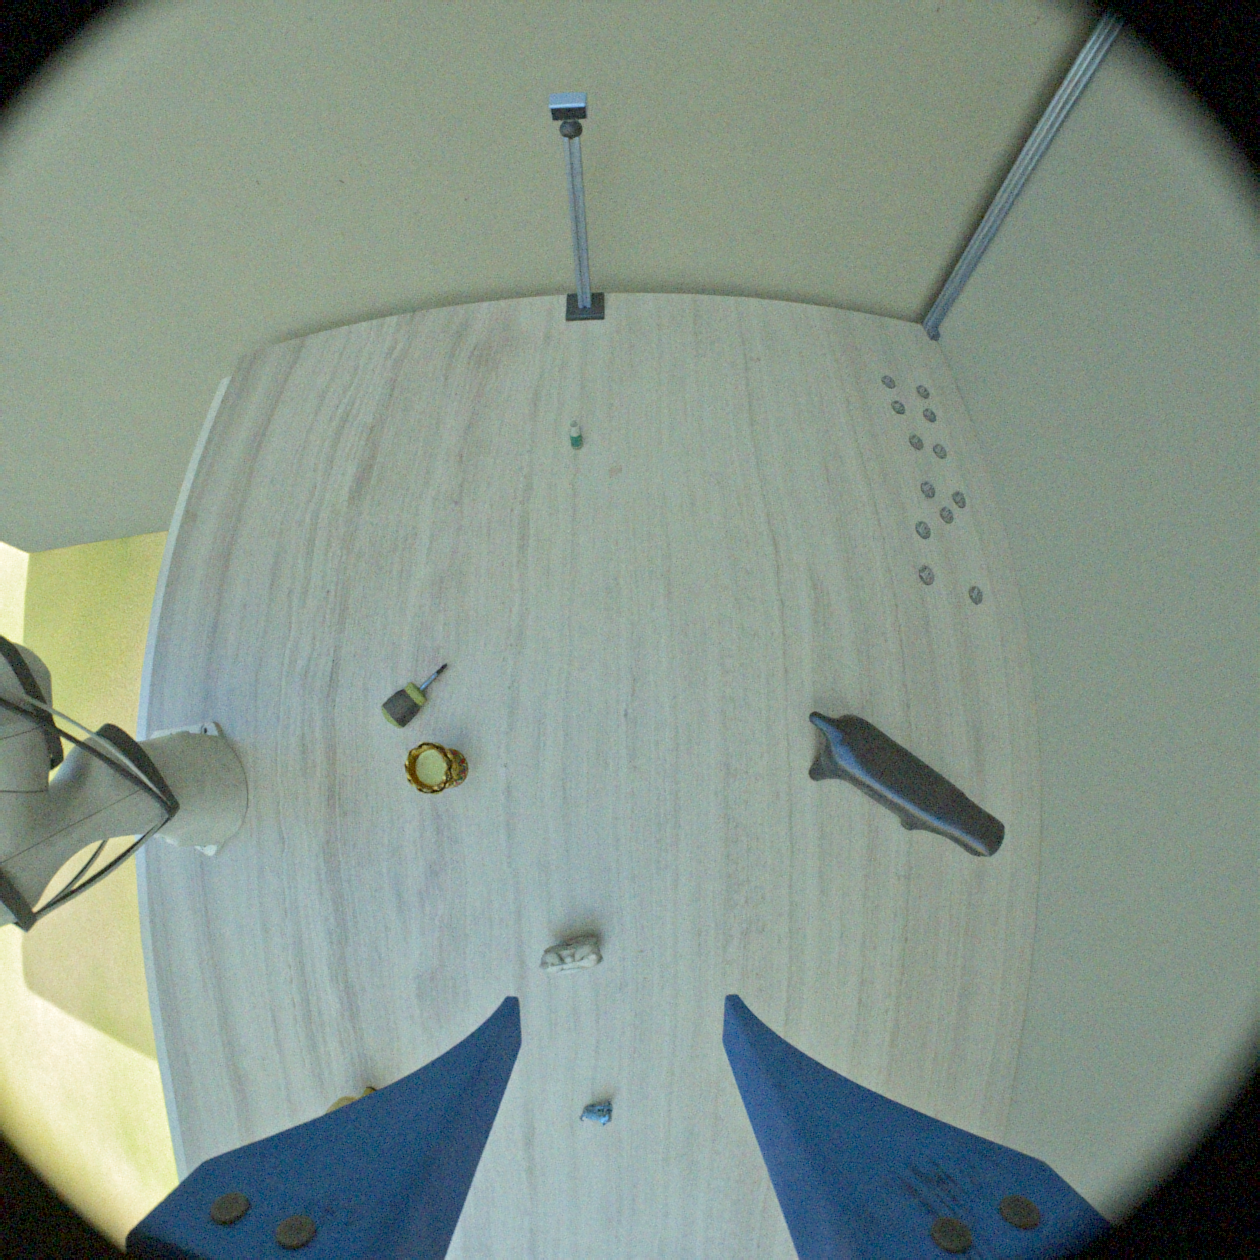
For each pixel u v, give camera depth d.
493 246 0.692
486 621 0.603
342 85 0.371
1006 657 0.571
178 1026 0.450
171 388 0.879
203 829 0.483
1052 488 0.503
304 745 0.569
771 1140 0.059
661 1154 0.417
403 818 0.546
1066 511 0.481
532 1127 0.433
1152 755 0.336
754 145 0.493
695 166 0.541
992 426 0.615
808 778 0.546
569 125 0.408
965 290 0.596
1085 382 0.404
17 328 0.550
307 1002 0.478
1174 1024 0.230
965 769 0.537
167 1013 0.455
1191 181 0.198
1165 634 0.329
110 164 0.361
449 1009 0.483
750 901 0.513
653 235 0.677
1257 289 0.179
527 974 0.496
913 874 0.508
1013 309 0.499
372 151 0.480
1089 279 0.350
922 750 0.547
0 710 0.226
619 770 0.556
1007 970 0.456
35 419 0.819
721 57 0.369
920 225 0.565
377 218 0.601
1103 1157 0.240
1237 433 0.226
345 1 0.274
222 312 0.712
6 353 0.594
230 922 0.504
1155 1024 0.248
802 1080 0.064
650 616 0.599
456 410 0.684
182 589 0.631
